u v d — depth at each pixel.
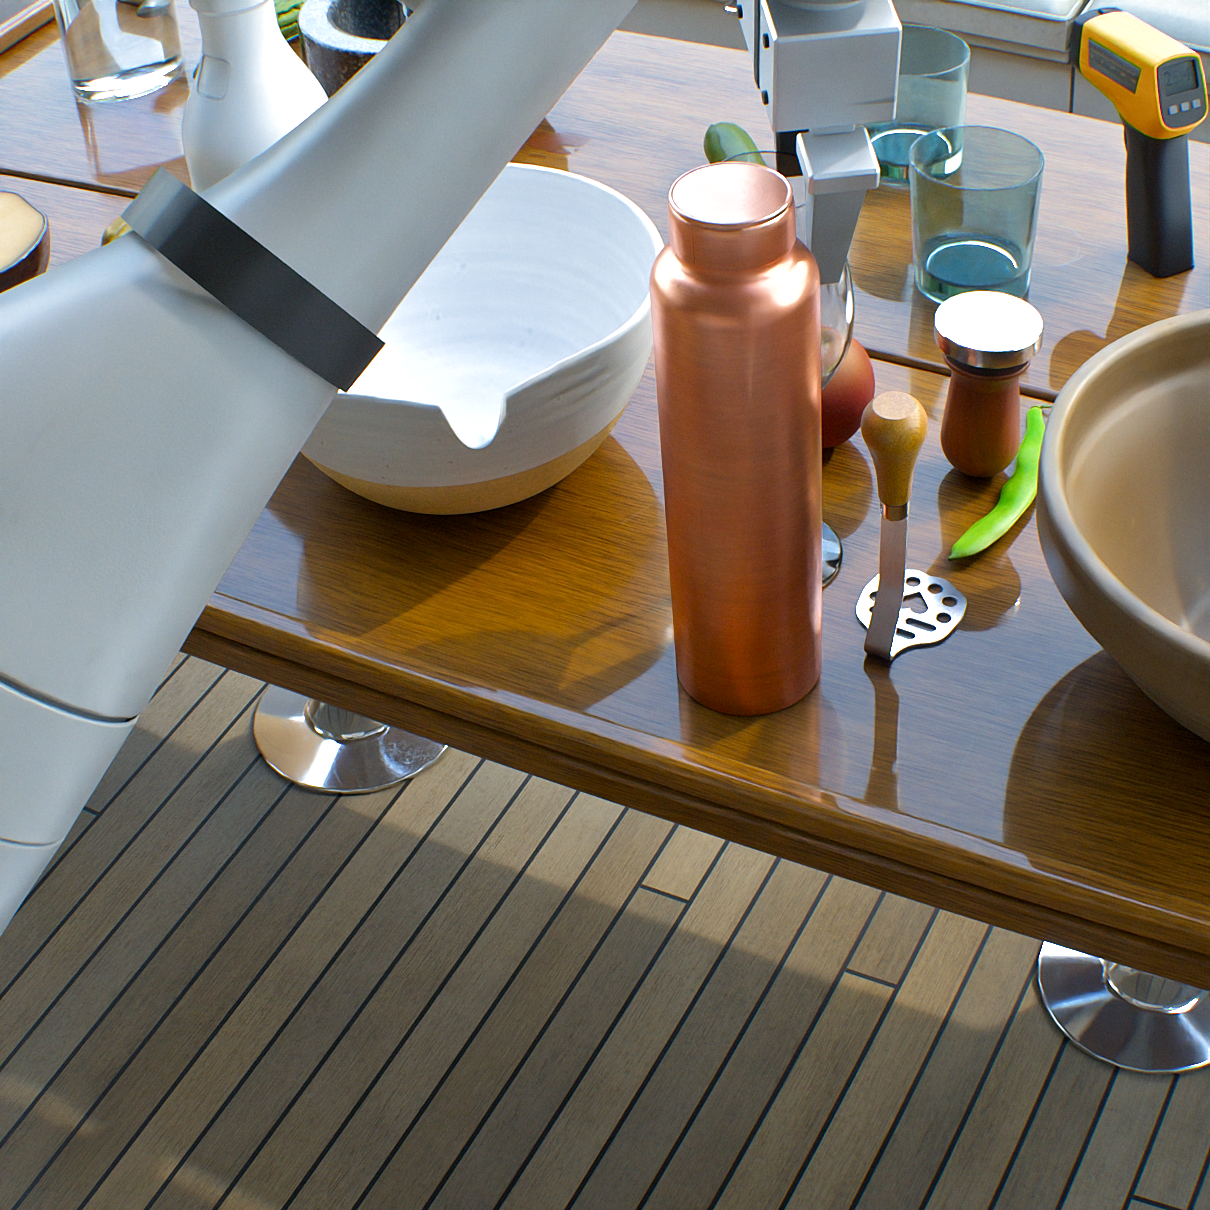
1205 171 1.302
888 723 0.923
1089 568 0.807
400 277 0.365
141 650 0.361
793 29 0.736
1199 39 2.072
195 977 1.718
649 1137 1.565
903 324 1.169
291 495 1.084
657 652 0.970
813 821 0.864
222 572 0.377
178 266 0.337
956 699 0.931
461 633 0.990
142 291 0.339
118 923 1.770
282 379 0.351
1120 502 0.934
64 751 0.357
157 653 0.367
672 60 1.467
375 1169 1.553
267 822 1.862
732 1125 1.569
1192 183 1.290
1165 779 0.882
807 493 0.857
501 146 0.364
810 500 0.862
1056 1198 1.487
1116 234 1.240
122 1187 1.542
